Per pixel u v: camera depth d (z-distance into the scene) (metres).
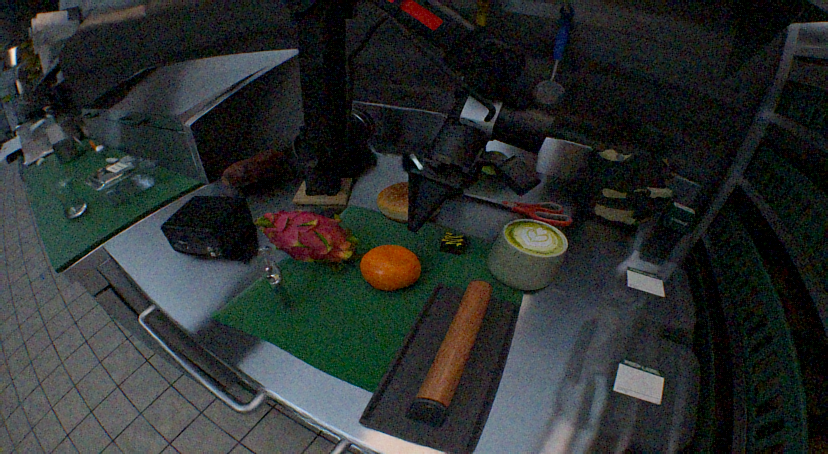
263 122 0.670
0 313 0.970
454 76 0.297
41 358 0.874
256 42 0.806
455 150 0.339
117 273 0.477
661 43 0.408
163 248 0.421
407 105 0.765
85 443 0.644
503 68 0.283
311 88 0.395
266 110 0.660
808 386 0.212
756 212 0.495
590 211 0.545
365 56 0.712
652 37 0.407
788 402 0.164
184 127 0.521
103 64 0.873
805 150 0.347
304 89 0.401
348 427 0.246
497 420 0.257
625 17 0.407
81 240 0.418
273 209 0.519
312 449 0.879
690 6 0.322
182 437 0.817
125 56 0.949
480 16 0.502
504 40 0.297
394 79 0.728
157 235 0.445
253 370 0.283
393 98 0.768
